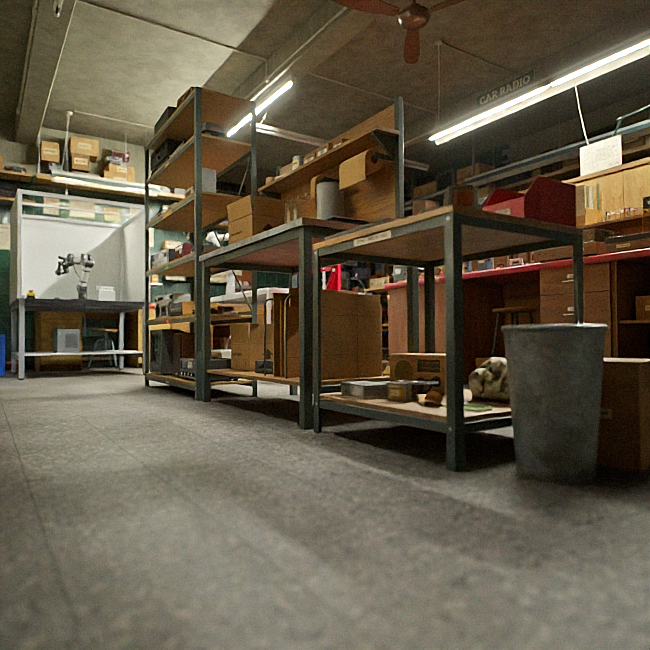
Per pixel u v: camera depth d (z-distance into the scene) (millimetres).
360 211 2676
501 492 1258
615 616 699
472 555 897
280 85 5025
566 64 4904
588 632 662
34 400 3218
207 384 3092
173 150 3841
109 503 1194
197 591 776
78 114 6289
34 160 6597
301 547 936
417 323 2474
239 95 5618
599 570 836
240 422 2327
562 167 6393
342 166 2558
